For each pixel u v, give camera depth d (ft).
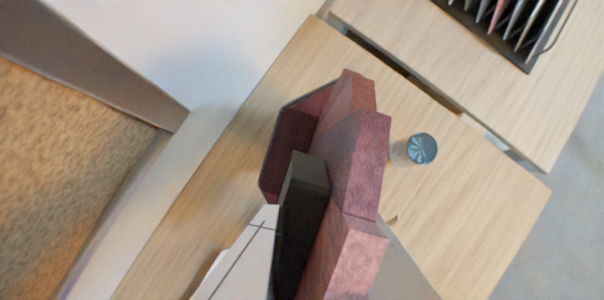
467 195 1.695
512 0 2.054
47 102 0.443
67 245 0.750
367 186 0.489
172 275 1.616
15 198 0.491
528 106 2.046
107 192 0.789
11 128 0.407
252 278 0.449
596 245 5.001
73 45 0.399
